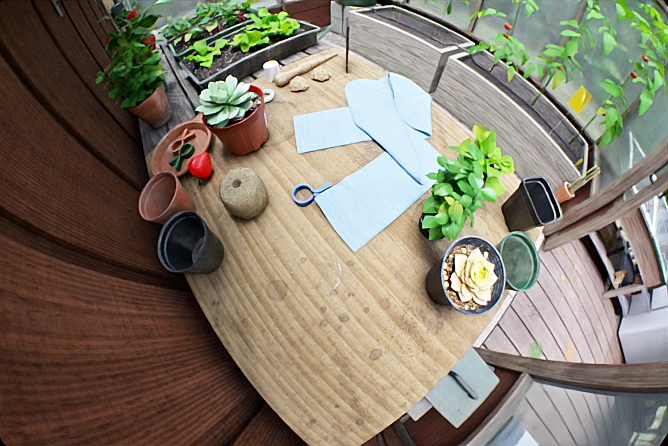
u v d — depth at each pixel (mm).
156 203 292
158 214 293
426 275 287
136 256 233
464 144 283
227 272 291
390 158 353
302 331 264
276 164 355
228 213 325
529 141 1052
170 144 380
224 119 272
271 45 447
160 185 288
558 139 980
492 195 178
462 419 412
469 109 1330
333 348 255
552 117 1073
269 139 376
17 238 51
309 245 305
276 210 325
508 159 257
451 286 209
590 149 930
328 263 296
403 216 319
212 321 265
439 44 1319
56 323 64
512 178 346
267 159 359
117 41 253
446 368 237
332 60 475
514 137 1142
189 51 489
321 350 254
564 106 986
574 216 827
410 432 643
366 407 223
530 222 250
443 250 299
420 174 327
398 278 287
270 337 260
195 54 461
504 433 380
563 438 471
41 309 54
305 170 350
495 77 1160
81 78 203
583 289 939
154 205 287
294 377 240
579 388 224
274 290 283
